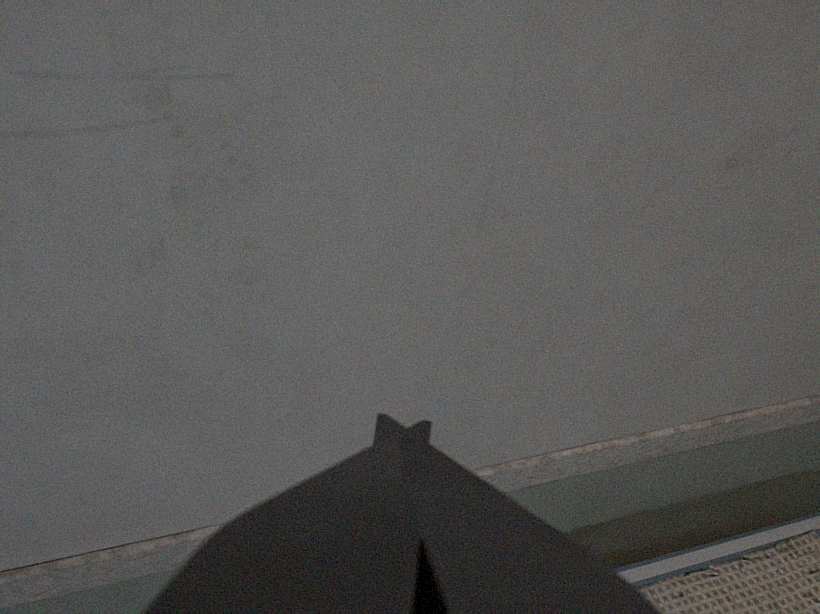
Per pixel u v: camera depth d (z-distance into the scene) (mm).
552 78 285
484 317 378
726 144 343
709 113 325
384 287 338
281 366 355
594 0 266
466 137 292
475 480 92
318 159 277
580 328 413
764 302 457
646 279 400
